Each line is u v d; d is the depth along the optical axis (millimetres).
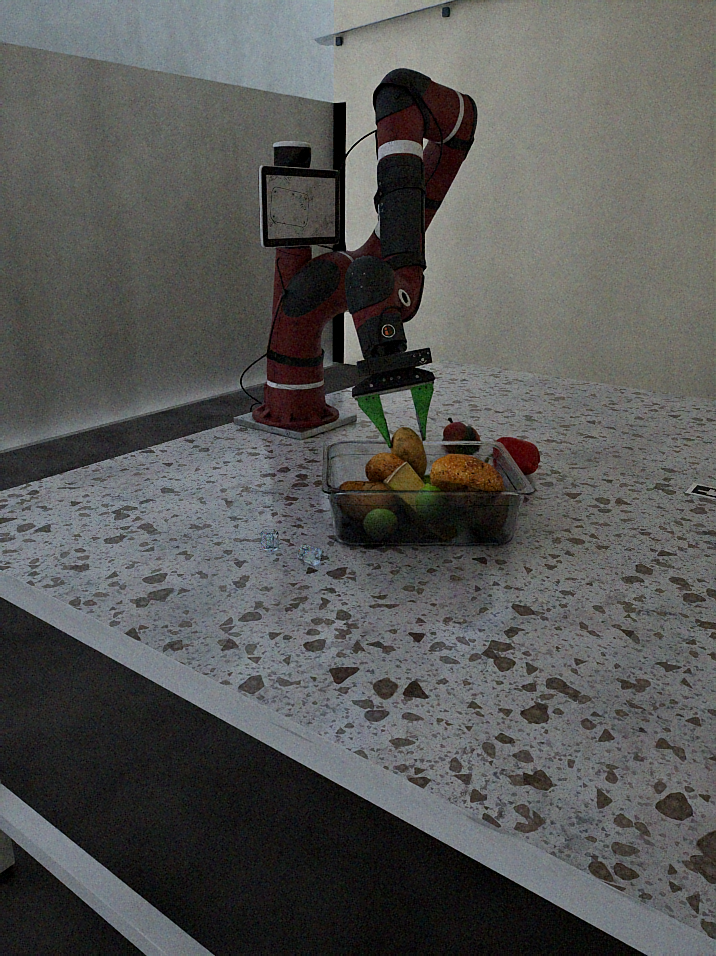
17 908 1443
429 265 5643
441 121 1492
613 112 4625
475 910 1454
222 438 1696
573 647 914
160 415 4760
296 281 1630
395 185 1424
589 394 2147
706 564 1132
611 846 630
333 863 1552
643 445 1694
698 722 784
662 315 4775
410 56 5291
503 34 4882
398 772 708
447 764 719
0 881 1494
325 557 1135
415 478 1206
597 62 4603
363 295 1300
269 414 1770
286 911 1446
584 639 931
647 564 1129
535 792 687
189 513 1287
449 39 5097
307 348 1697
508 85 4950
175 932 1153
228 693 830
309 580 1065
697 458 1612
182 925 1414
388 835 1623
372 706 801
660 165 4552
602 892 600
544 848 627
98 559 1117
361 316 1308
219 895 1477
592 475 1500
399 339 1271
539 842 633
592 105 4684
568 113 4779
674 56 4357
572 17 4617
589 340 5090
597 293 4975
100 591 1026
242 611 982
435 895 1484
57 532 1205
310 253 1683
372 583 1060
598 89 4640
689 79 4344
